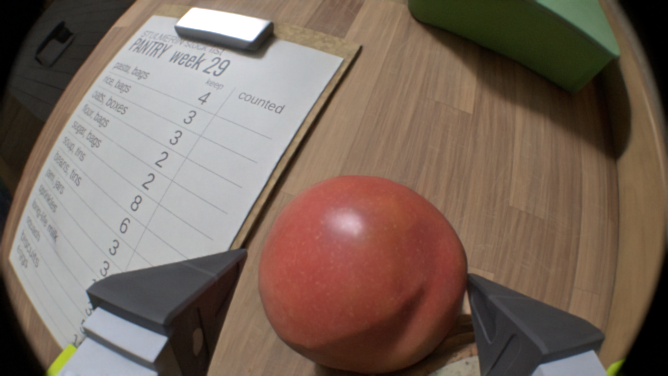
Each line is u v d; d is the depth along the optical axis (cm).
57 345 13.2
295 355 14.1
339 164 17.8
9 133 82.2
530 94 19.6
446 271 9.1
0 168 71.1
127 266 15.3
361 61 20.5
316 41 20.9
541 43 17.1
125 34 23.8
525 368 5.4
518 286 14.9
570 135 18.4
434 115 18.9
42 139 19.8
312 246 9.0
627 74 15.6
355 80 19.9
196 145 17.9
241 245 15.9
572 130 18.5
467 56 20.8
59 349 13.1
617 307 12.5
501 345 7.0
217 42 21.2
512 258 15.5
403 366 9.2
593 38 13.2
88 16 177.9
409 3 21.3
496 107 19.1
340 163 17.8
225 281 9.2
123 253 15.5
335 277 8.4
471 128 18.5
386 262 8.3
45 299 14.0
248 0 23.9
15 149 89.2
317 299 8.5
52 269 14.9
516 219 16.3
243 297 15.3
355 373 13.7
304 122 18.4
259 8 23.3
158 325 5.2
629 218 14.2
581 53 15.3
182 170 17.4
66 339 13.1
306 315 8.7
